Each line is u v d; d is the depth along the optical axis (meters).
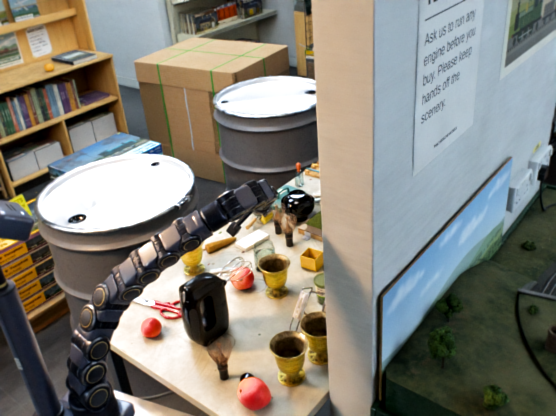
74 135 4.495
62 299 2.914
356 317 1.204
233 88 3.305
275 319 1.638
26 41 4.359
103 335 1.216
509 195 1.719
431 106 1.128
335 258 1.167
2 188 4.132
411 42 0.995
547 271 1.667
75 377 1.223
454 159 1.309
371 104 0.950
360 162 1.018
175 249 1.148
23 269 2.730
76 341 1.219
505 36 1.362
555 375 1.217
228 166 3.153
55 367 2.654
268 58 3.904
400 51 0.971
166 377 1.479
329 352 1.316
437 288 1.405
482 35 1.248
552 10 1.615
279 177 3.026
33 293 2.807
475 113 1.340
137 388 2.418
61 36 4.571
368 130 0.977
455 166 1.326
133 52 5.991
